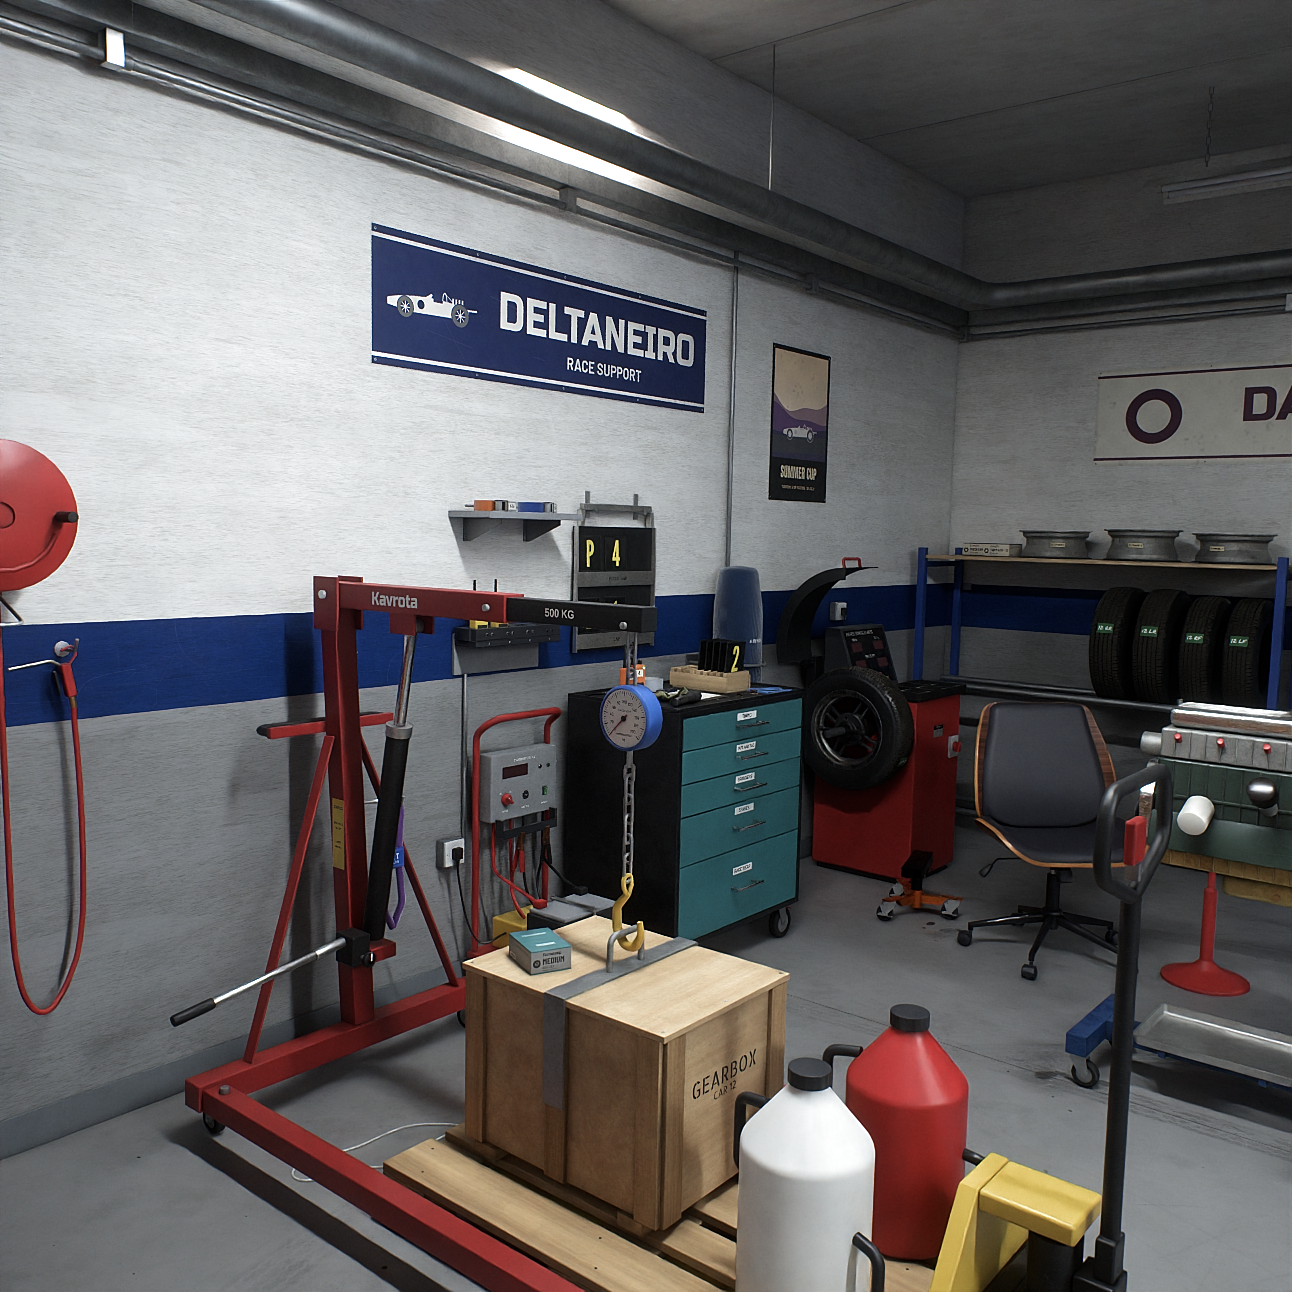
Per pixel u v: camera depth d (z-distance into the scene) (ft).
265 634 11.128
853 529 19.496
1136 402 20.000
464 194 12.570
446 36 12.221
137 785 10.267
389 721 10.500
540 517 12.902
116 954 10.240
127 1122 10.248
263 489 10.991
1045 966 14.470
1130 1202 9.344
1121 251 20.015
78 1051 10.047
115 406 9.859
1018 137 18.342
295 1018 11.706
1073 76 15.883
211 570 10.649
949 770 18.329
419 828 12.777
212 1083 9.830
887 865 17.755
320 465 11.450
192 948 10.797
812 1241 6.794
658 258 15.115
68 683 9.550
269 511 11.058
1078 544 19.748
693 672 14.897
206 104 10.267
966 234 21.742
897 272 17.947
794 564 18.182
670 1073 7.788
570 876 14.231
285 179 10.915
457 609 9.708
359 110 11.105
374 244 11.721
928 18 14.203
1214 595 19.413
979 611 22.032
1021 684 20.994
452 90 10.962
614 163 12.910
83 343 9.616
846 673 17.381
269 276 10.867
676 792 13.098
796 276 17.601
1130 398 20.058
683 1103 7.930
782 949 14.865
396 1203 8.187
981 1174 7.092
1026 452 21.275
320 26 9.771
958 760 22.485
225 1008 11.111
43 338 9.372
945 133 18.232
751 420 16.993
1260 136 18.062
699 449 16.097
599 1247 7.831
